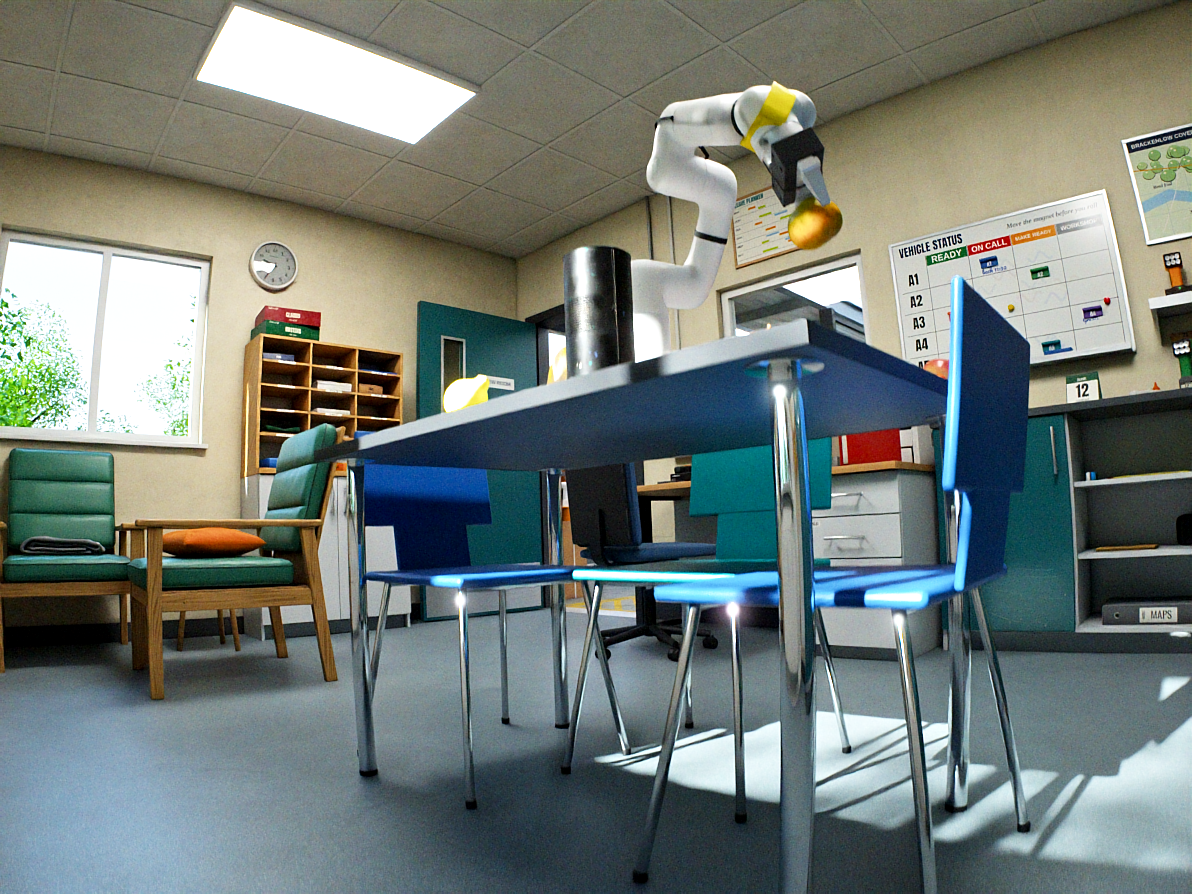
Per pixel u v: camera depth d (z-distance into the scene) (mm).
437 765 1525
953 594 785
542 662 2830
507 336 4842
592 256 967
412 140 3394
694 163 1139
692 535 3780
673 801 1275
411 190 4025
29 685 2046
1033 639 2289
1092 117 2384
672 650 2750
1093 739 1302
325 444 2584
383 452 1410
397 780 1416
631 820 1193
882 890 852
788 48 2758
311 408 4030
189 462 3508
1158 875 718
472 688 2354
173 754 1491
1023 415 952
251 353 3660
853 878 899
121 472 3247
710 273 1247
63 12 2064
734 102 985
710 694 2150
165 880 879
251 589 2316
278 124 3158
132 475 3286
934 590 738
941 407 1053
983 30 2492
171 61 2526
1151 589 2231
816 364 731
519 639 3475
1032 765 1225
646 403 965
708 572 1270
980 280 2779
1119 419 2353
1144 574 2255
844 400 977
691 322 4000
